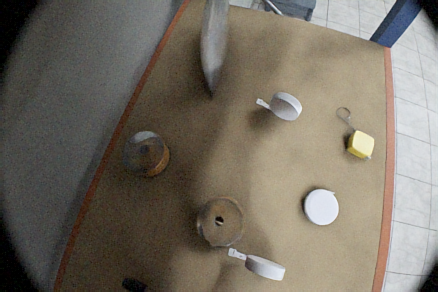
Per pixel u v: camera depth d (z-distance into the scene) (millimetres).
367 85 386
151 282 278
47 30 204
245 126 355
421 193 1197
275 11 455
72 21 234
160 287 276
